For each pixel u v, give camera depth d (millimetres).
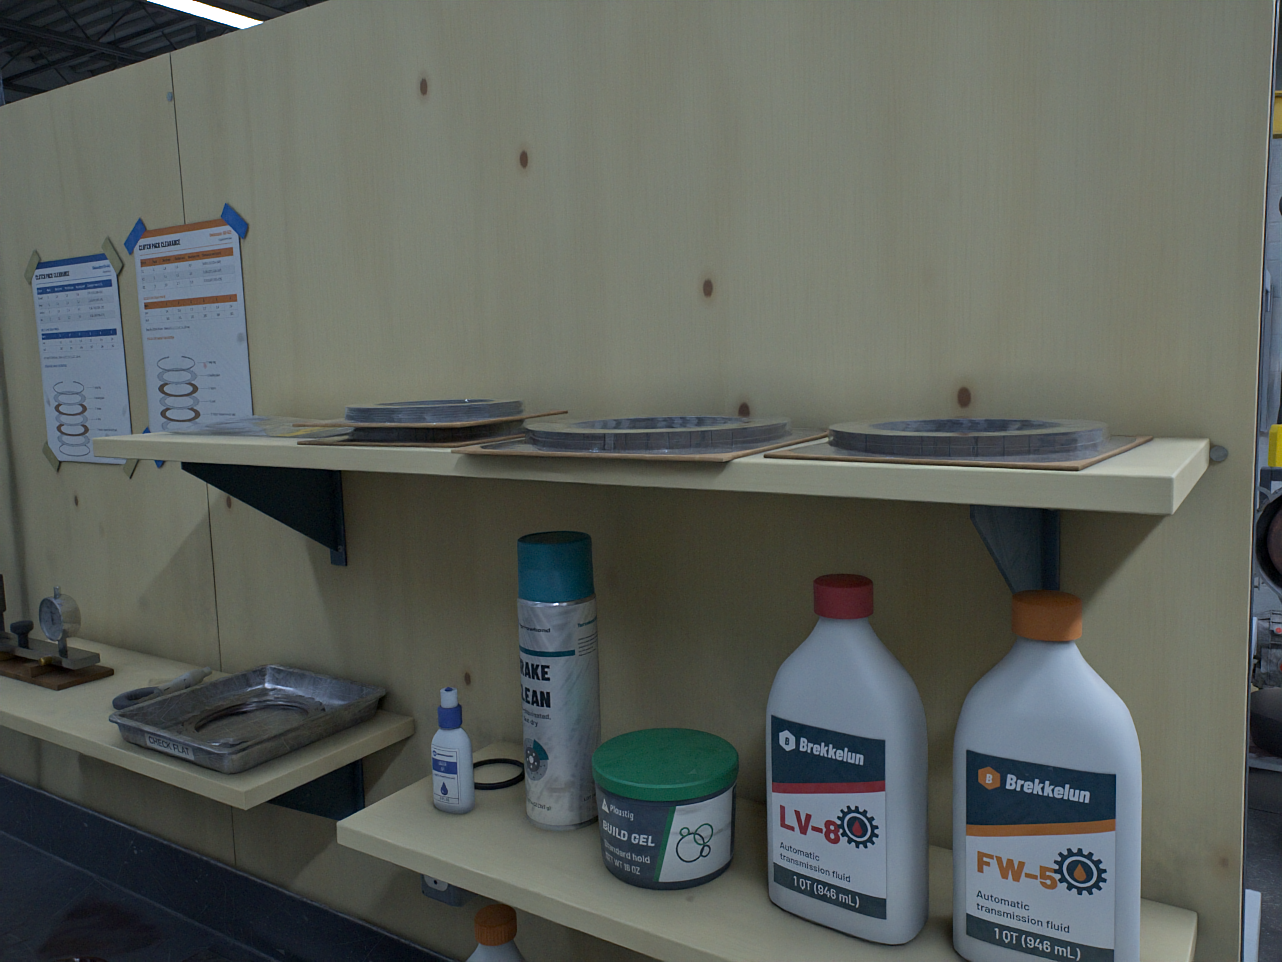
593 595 820
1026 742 588
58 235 1374
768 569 827
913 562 758
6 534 1551
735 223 809
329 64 1048
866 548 778
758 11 779
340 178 1058
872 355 758
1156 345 653
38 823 1575
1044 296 687
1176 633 665
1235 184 620
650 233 855
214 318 1202
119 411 1338
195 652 1304
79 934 1342
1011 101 685
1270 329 5500
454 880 771
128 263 1290
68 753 1518
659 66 832
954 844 626
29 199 1404
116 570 1389
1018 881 598
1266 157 610
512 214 935
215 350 1208
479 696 1029
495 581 999
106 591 1409
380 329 1050
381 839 814
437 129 975
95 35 7402
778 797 676
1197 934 679
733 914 687
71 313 1376
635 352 876
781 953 641
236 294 1174
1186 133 631
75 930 1352
